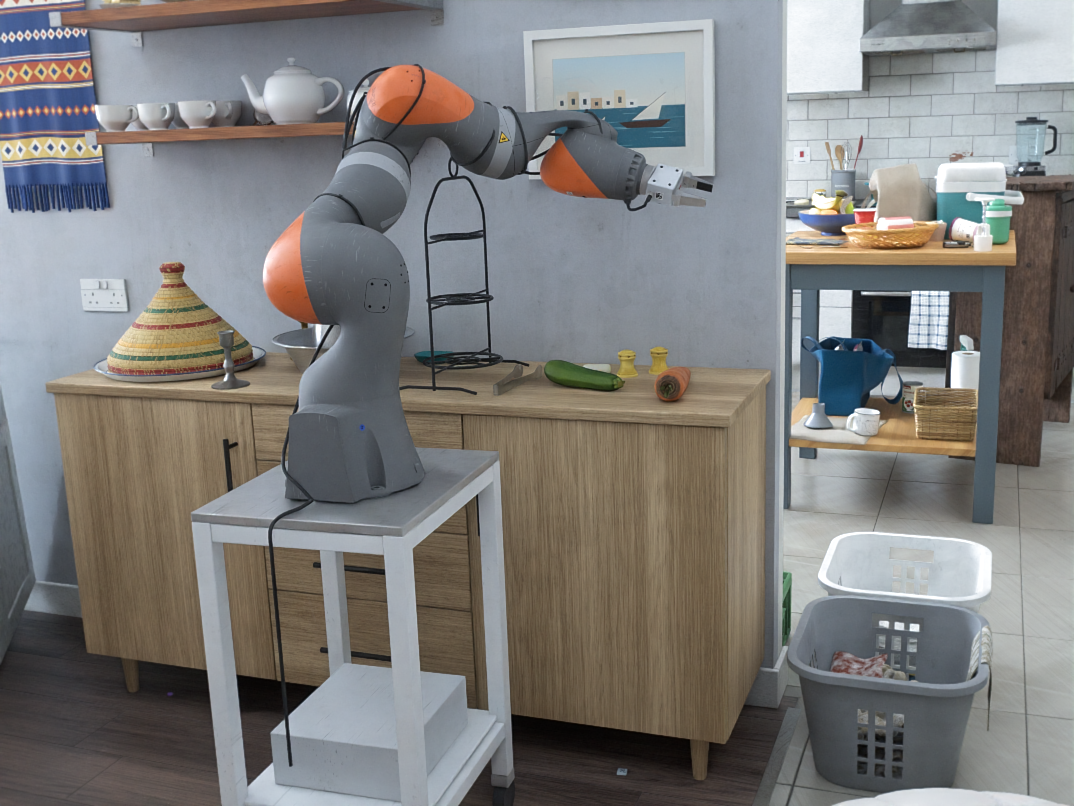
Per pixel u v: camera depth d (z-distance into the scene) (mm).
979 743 2639
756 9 2515
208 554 1989
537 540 2478
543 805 2463
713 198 2632
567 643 2507
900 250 3973
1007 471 4617
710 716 2431
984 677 2350
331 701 2241
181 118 2947
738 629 2502
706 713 2432
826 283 4062
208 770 2645
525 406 2409
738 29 2536
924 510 4202
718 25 2548
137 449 2785
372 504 1990
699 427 2306
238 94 2979
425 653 2634
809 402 4754
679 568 2384
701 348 2715
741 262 2641
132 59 3062
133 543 2850
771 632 2806
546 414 2397
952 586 3114
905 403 4527
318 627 2718
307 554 2684
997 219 4014
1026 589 3477
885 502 4305
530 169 2733
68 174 3189
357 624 2679
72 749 2756
